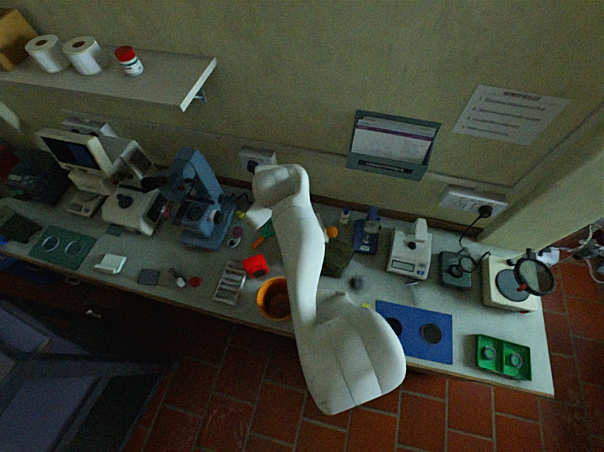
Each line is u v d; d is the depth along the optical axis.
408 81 0.645
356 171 0.981
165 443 1.412
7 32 0.671
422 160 0.783
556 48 0.508
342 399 0.262
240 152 0.984
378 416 1.470
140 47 0.733
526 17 0.480
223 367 1.595
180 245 1.116
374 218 0.988
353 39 0.592
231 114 0.880
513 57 0.542
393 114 0.736
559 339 1.645
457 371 0.886
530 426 1.432
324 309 0.473
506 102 0.624
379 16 0.540
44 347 0.780
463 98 0.646
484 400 1.497
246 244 1.117
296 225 0.398
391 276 1.048
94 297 1.795
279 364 1.603
